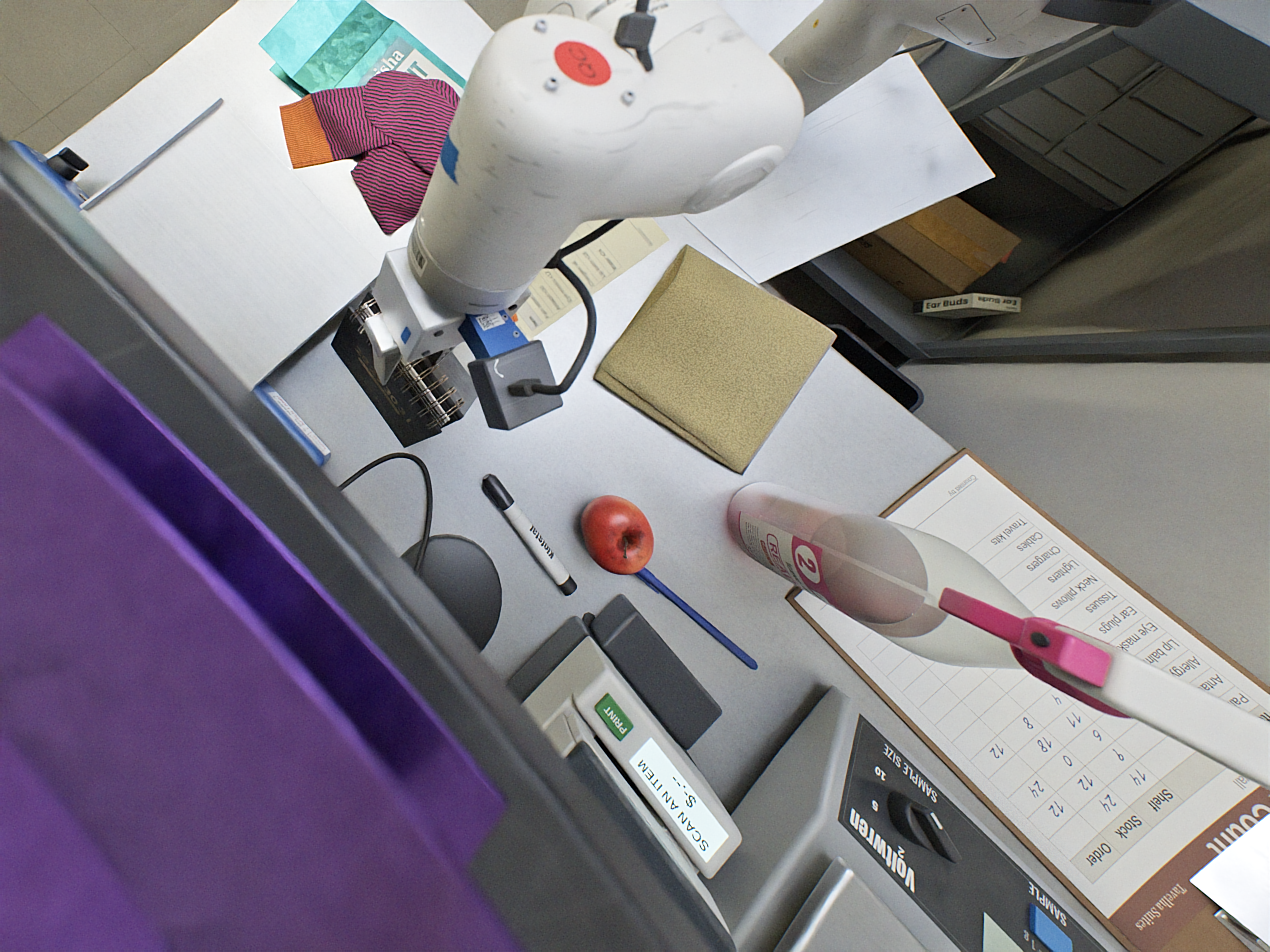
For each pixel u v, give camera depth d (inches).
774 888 18.22
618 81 7.78
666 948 4.04
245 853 3.13
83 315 4.46
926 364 51.77
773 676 21.21
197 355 4.72
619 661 19.62
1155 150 45.53
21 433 3.09
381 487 21.89
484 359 11.64
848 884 17.30
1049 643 11.24
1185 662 21.31
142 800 3.26
